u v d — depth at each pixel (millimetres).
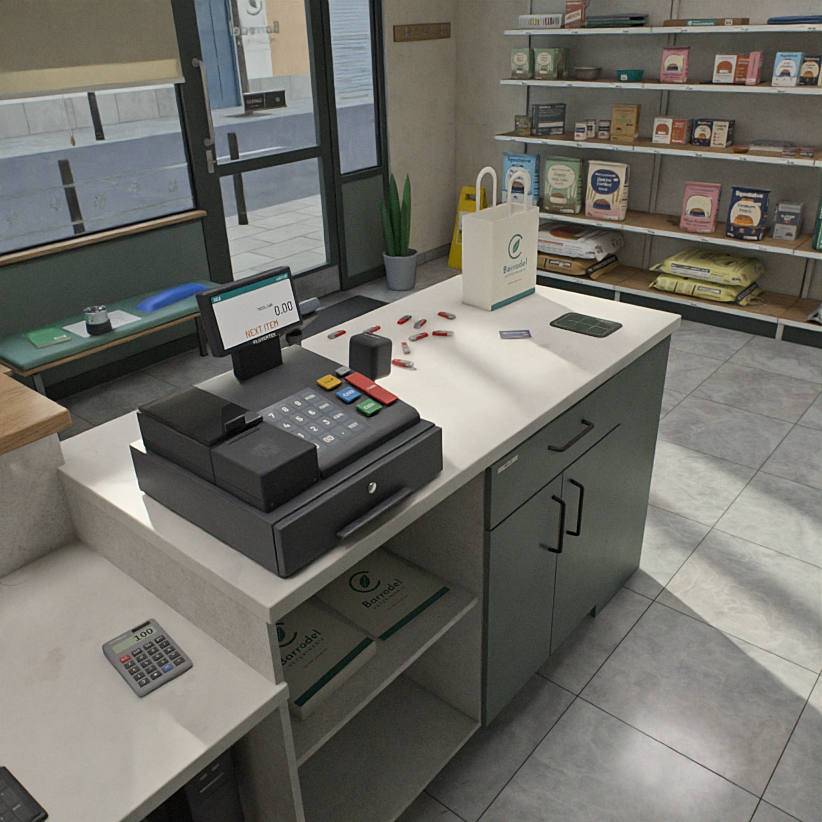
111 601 1458
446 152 5740
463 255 2278
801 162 3967
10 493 1498
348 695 1515
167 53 3797
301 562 1231
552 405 1731
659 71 4603
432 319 2240
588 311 2257
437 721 1950
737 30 4005
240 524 1243
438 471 1471
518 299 2364
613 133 4715
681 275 4590
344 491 1265
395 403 1455
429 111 5467
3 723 1210
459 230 5670
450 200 5939
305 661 1553
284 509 1211
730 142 4404
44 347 3387
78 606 1449
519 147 5456
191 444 1277
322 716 1471
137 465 1424
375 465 1325
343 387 1476
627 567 2521
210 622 1340
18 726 1204
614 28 4411
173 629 1385
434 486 1450
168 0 3731
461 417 1693
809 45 4057
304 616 1669
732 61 4166
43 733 1191
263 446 1245
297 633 1624
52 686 1275
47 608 1446
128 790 1097
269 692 1249
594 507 2091
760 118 4340
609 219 4789
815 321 4197
